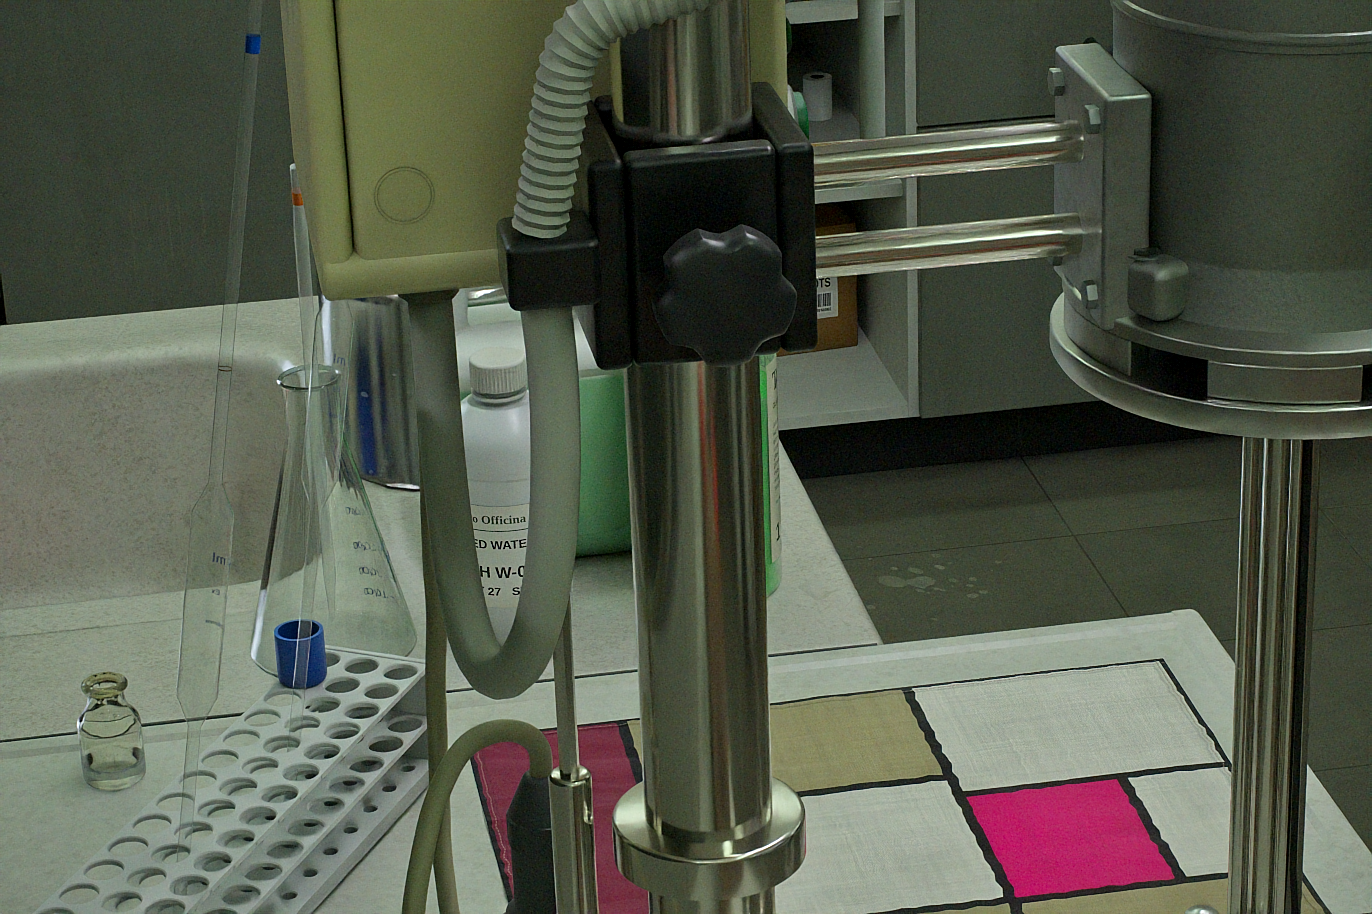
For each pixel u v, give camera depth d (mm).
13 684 2015
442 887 1347
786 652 2016
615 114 1057
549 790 1152
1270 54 1035
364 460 2272
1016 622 4052
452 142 1106
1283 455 1145
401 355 2223
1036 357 4367
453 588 1170
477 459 1987
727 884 1140
